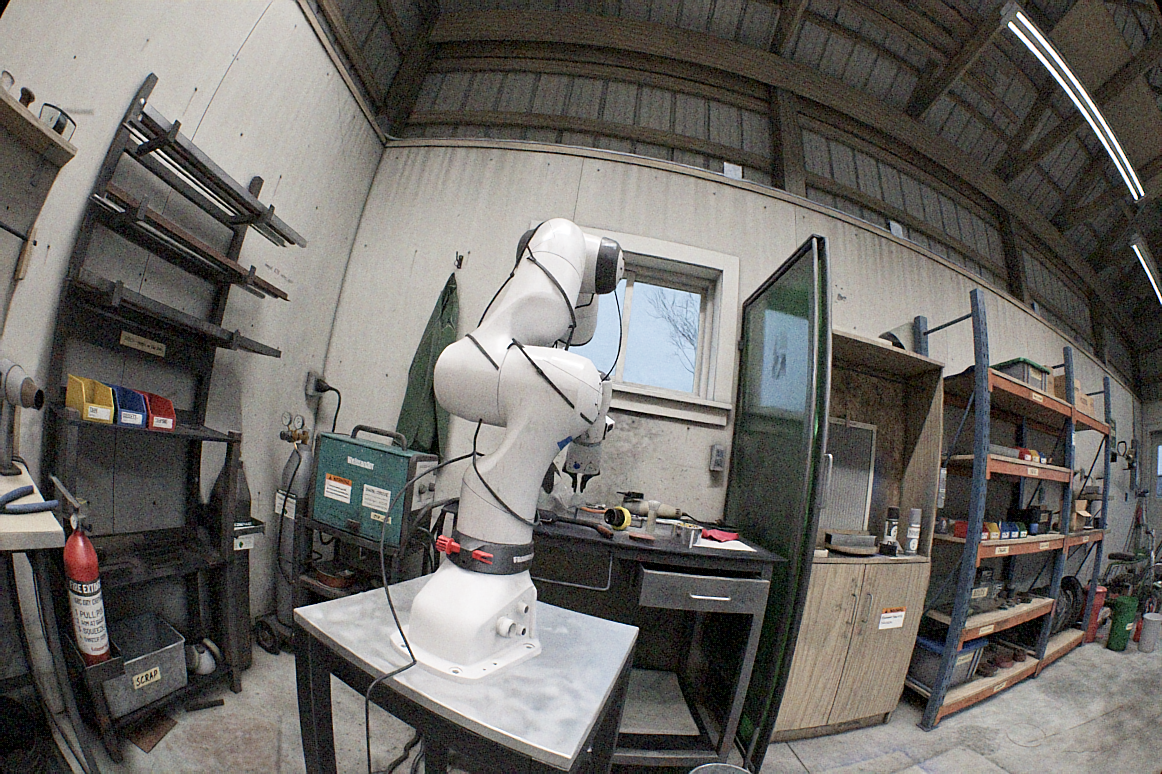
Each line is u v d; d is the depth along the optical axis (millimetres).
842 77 2383
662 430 1927
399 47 2144
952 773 803
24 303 295
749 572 1164
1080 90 701
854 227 2060
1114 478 1821
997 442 1904
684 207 2059
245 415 1383
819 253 1288
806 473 1172
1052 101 1388
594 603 1836
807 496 1164
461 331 1983
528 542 566
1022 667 1190
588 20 2208
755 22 2249
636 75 2341
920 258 2045
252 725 854
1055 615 1264
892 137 2328
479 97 2364
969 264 2251
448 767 1063
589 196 2065
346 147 1755
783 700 1357
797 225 2054
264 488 1533
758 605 1019
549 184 2074
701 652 1802
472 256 2028
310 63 1275
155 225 662
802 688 1361
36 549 195
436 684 395
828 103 2159
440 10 2455
